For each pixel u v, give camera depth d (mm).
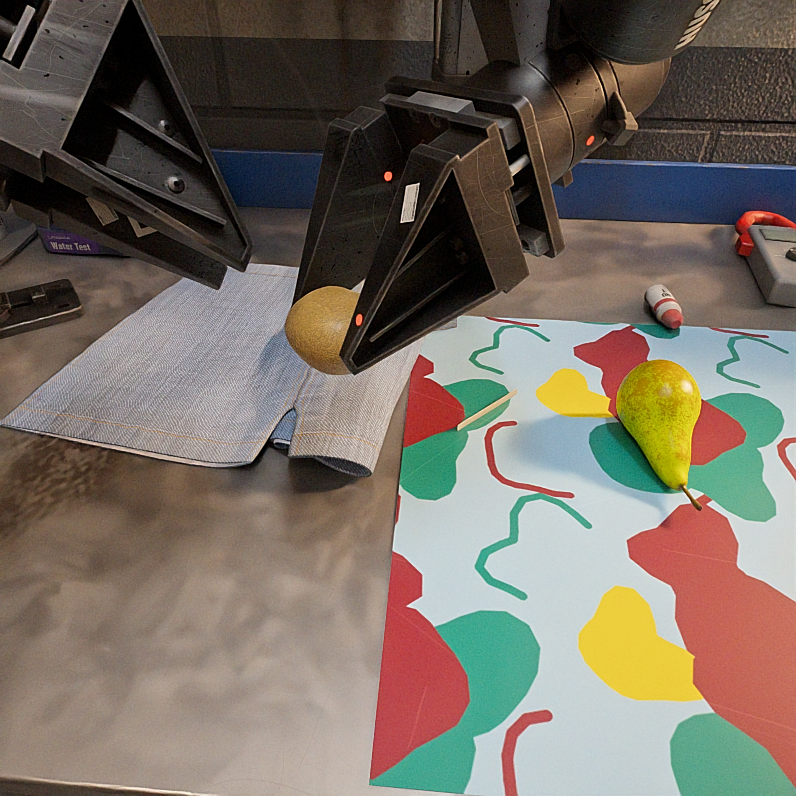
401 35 670
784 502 394
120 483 405
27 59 179
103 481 405
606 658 309
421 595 337
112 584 343
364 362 256
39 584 343
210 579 346
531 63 247
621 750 275
